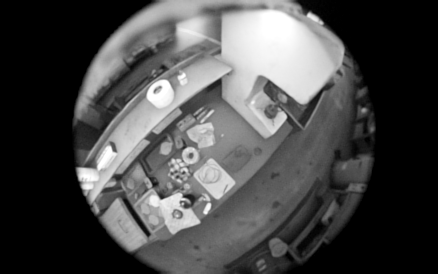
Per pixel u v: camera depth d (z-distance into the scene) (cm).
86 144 100.4
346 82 223.5
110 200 120.3
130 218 50.0
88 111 117.5
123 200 58.0
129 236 43.7
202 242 113.8
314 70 19.8
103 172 30.1
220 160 72.5
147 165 68.1
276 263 76.8
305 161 149.2
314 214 121.5
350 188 86.6
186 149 68.6
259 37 24.7
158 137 76.2
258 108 61.8
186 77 42.7
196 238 115.7
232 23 25.9
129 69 200.2
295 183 139.9
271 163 149.3
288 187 138.7
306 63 20.3
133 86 172.0
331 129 166.1
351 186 86.9
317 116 173.1
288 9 8.8
